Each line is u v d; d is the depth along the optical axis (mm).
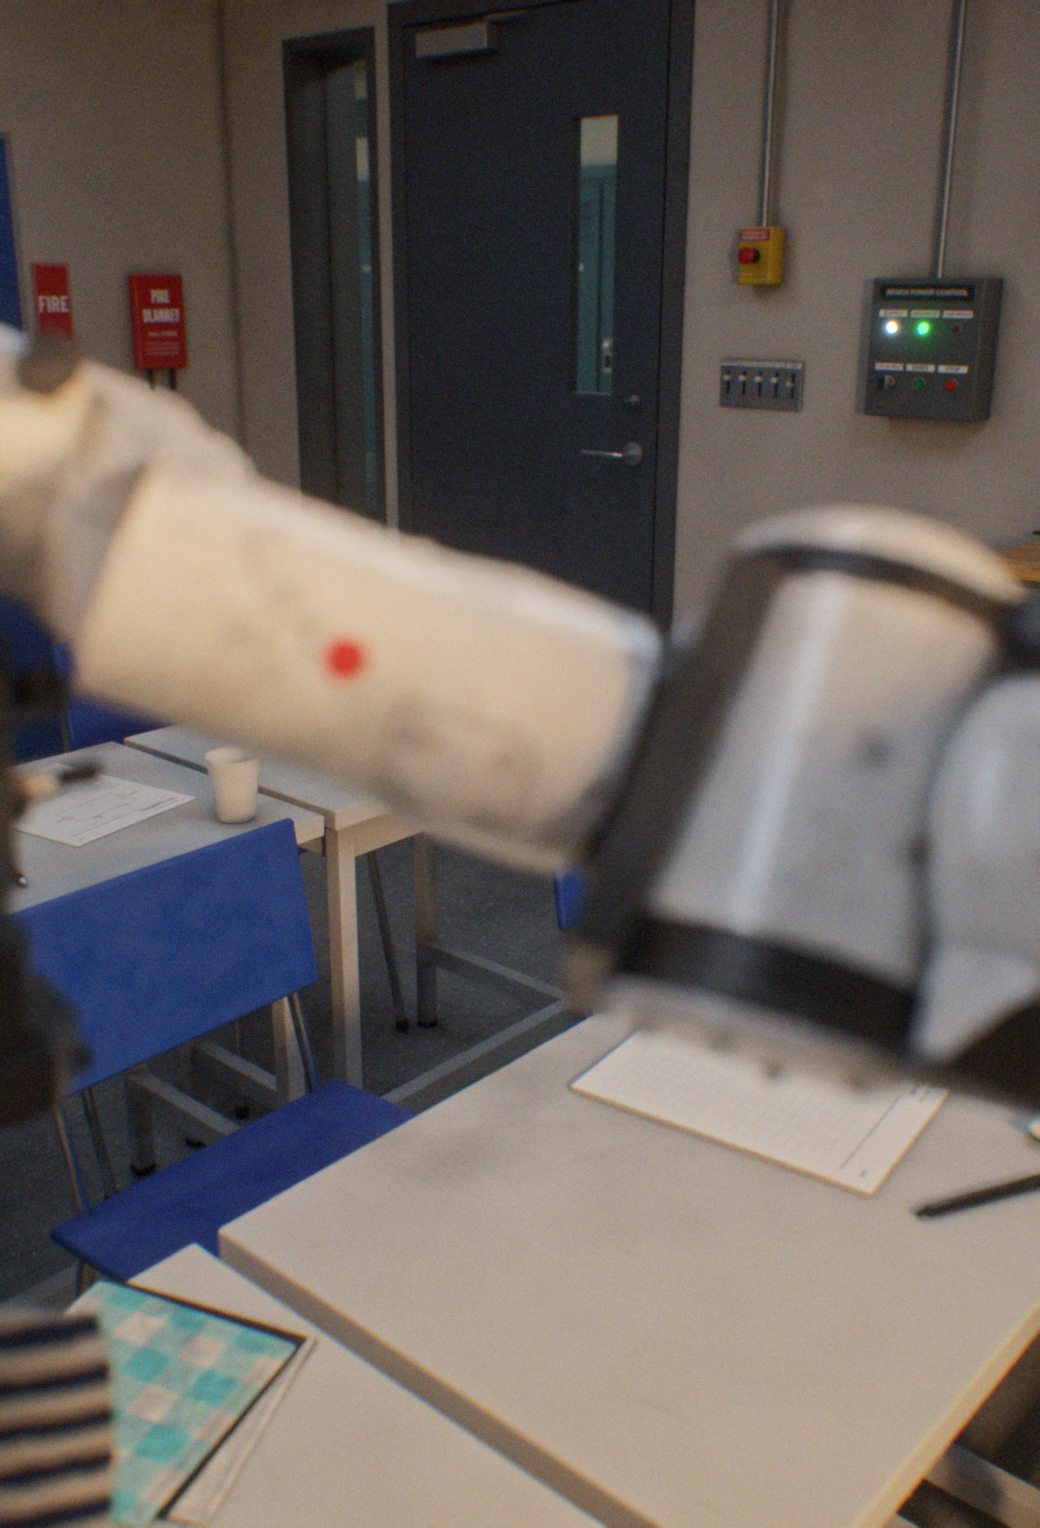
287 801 2042
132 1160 2419
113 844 1856
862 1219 1117
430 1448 896
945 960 319
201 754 2211
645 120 3584
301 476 4748
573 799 347
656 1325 1003
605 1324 1004
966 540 3286
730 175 3472
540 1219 1116
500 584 355
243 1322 1000
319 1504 855
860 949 315
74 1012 442
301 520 346
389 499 4506
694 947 320
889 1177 1170
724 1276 1053
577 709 344
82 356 366
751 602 340
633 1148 1208
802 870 318
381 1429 911
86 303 4384
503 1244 1087
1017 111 3001
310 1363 966
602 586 4010
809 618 337
